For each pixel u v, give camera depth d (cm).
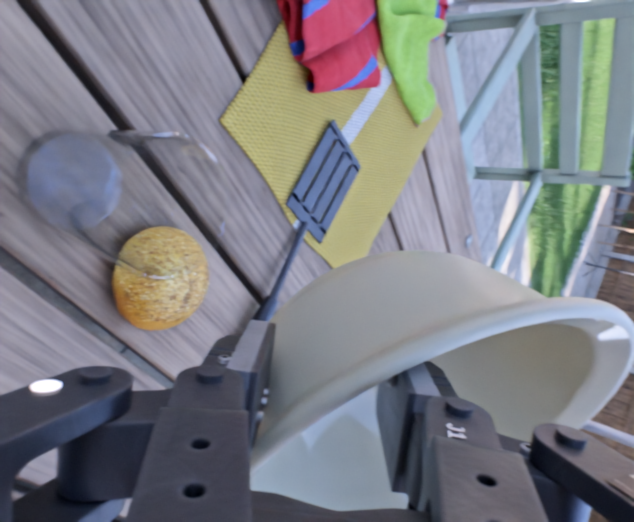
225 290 43.3
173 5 33.2
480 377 21.5
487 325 10.9
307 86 45.1
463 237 87.0
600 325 13.5
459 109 144.6
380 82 52.1
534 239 431.4
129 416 8.4
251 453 11.0
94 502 8.4
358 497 21.3
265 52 40.4
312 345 13.2
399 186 63.8
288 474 19.9
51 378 8.3
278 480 19.3
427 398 10.0
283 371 13.3
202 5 36.1
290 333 14.2
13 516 7.8
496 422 21.2
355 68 47.0
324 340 13.0
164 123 34.7
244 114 40.2
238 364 10.2
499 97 289.6
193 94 36.1
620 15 111.6
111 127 31.8
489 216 325.9
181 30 34.1
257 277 46.2
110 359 35.7
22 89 27.2
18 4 27.8
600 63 484.2
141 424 8.3
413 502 9.4
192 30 34.8
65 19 28.1
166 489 5.2
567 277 585.7
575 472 7.9
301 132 46.3
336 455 21.7
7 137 27.2
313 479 20.7
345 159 52.0
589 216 625.2
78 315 112.6
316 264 53.4
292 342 13.9
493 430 8.7
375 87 52.2
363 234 59.5
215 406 8.1
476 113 104.1
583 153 500.3
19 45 26.6
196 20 34.8
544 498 8.4
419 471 9.2
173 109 35.0
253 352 10.9
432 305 12.8
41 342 31.4
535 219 420.0
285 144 44.9
